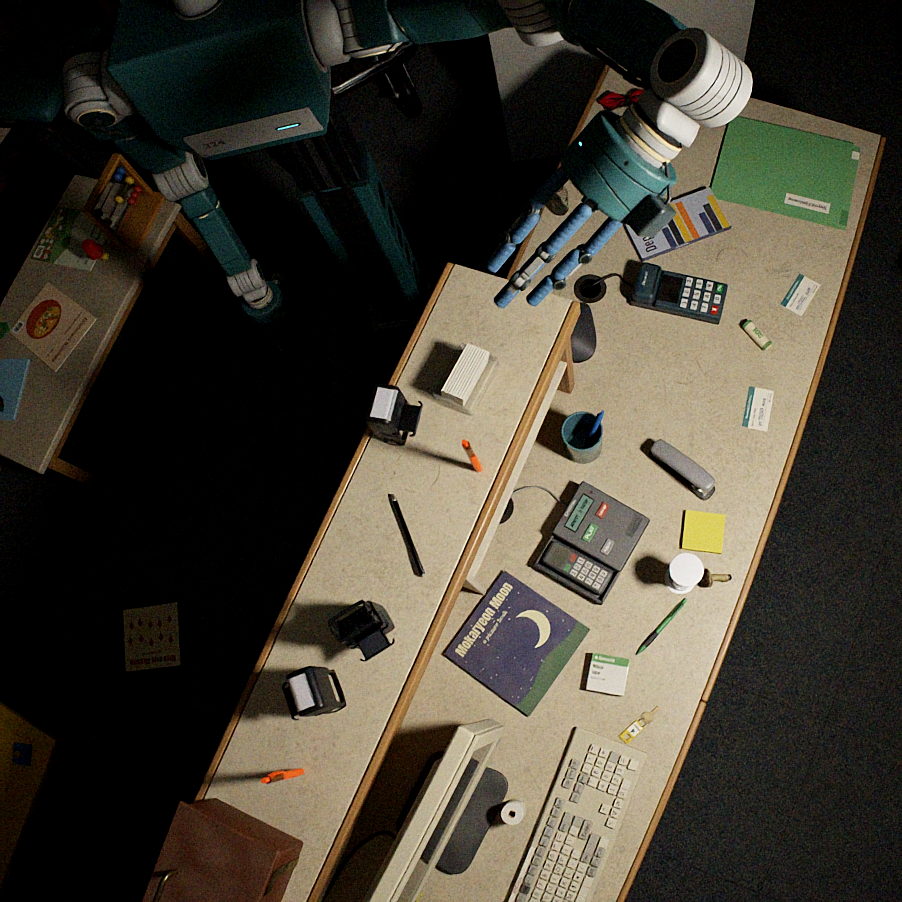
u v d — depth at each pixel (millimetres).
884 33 2585
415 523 1229
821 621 2069
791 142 1677
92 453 2624
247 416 2557
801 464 2204
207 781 1164
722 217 1635
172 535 2480
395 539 1227
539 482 1560
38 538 2567
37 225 2994
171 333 2708
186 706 2307
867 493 2145
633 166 677
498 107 2752
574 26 773
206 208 1519
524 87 2316
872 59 2560
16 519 2605
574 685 1436
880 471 2156
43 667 2426
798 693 2026
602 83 1821
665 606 1449
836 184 1628
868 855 1867
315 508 2422
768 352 1555
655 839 1981
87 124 1136
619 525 1477
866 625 2043
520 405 1256
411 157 2749
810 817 1925
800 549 2136
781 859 1907
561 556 1472
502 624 1481
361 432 2469
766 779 1976
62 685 2396
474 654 1474
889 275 2319
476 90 2792
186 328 2702
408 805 1406
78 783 2291
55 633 2453
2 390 2249
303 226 2741
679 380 1571
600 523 1480
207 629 2368
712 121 669
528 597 1488
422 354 1312
